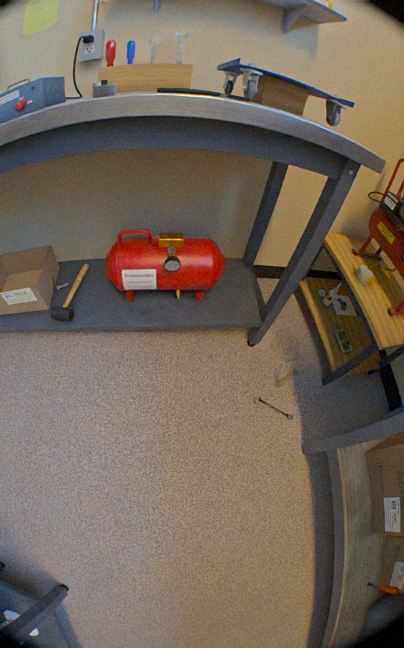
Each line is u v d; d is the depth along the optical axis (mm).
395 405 849
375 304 707
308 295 1119
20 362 879
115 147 327
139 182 777
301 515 625
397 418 370
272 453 783
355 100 419
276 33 261
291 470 742
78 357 935
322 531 568
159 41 315
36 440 710
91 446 741
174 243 729
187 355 994
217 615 339
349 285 791
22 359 889
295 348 1059
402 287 845
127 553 515
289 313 1174
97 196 799
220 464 754
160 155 692
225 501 671
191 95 233
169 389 904
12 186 654
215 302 909
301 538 562
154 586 433
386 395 930
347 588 235
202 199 868
